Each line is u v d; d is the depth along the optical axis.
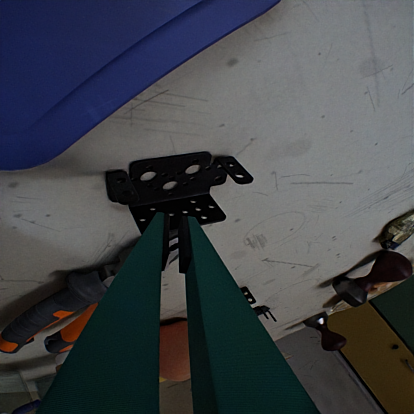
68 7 0.074
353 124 0.180
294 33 0.116
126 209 0.173
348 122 0.177
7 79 0.085
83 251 0.191
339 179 0.228
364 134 0.192
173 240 0.195
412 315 1.545
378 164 0.230
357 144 0.199
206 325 0.063
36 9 0.071
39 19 0.074
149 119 0.130
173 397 0.733
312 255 0.345
